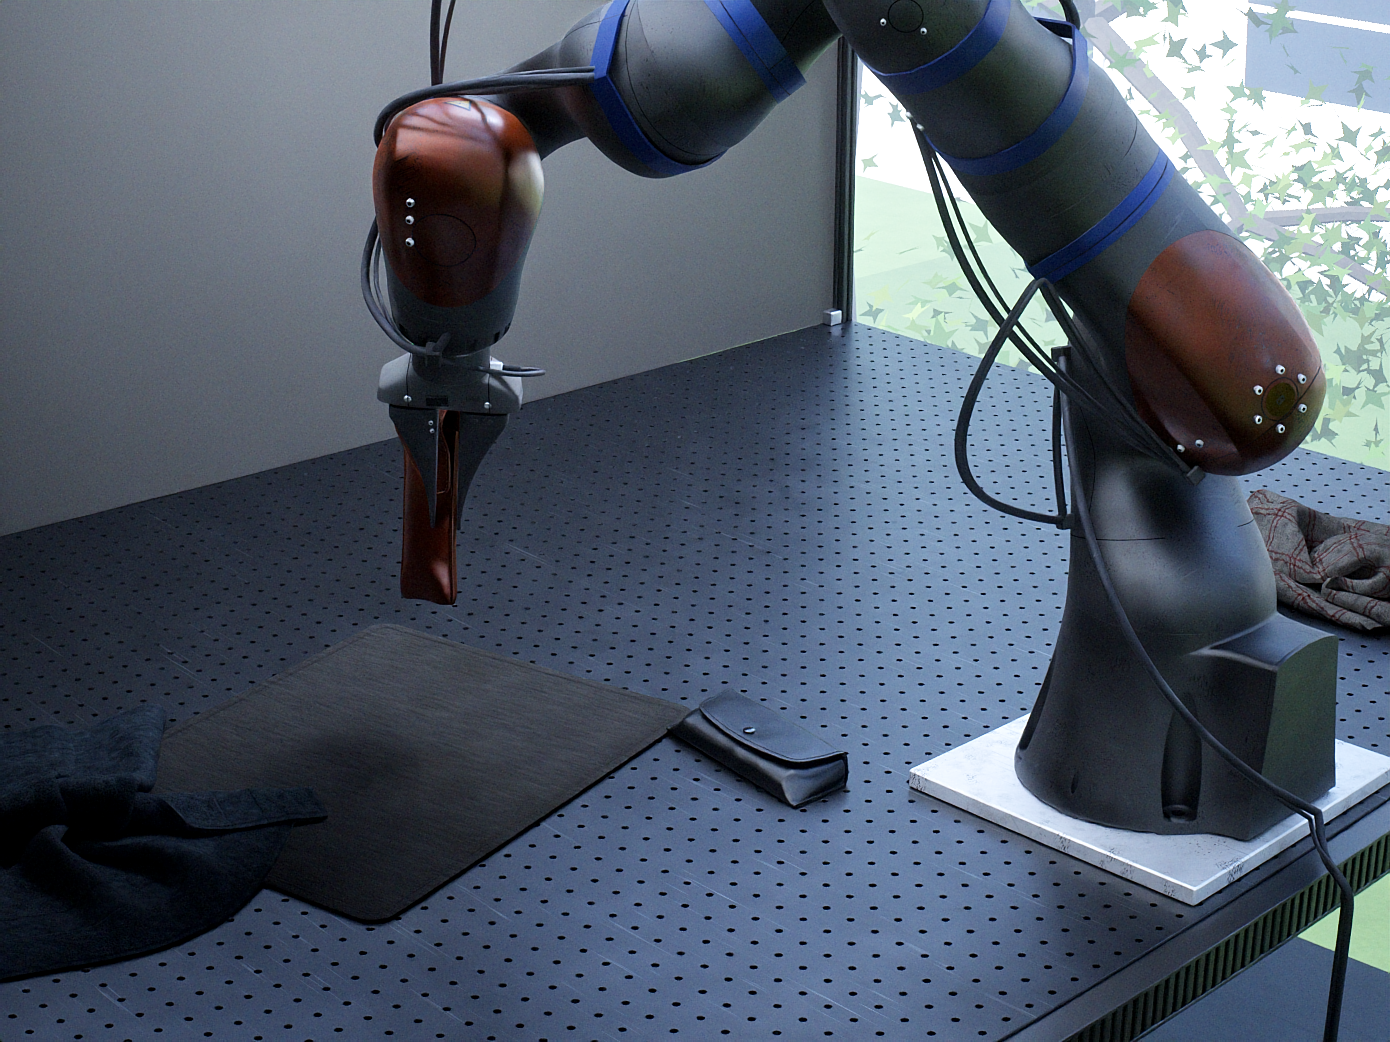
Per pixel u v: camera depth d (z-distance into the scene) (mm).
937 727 2102
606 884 1824
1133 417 1840
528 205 1863
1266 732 1838
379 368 2816
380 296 1953
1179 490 1933
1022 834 1902
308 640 2267
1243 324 1797
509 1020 1627
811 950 1728
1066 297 1832
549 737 2070
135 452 2599
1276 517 2426
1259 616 1896
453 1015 1631
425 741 2055
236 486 2669
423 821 1911
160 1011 1615
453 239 1837
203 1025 1601
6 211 2460
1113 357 1832
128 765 1949
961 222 1860
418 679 2180
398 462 2761
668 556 2497
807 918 1775
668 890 1816
